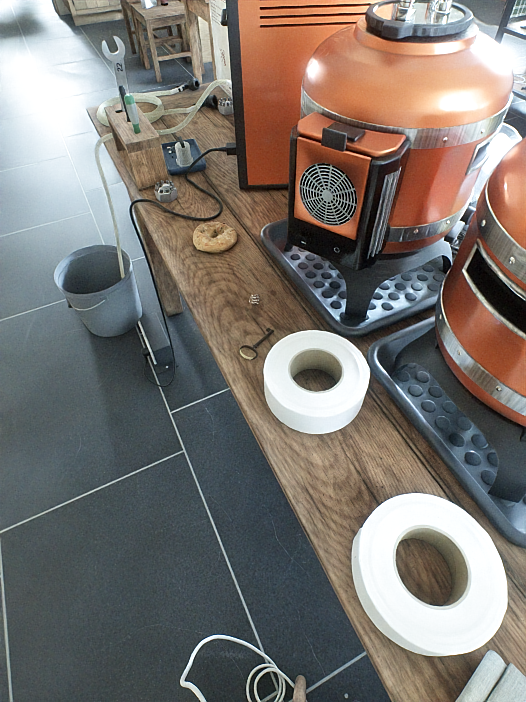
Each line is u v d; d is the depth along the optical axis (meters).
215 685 1.026
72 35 4.370
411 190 0.572
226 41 1.251
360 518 0.532
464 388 0.542
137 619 1.115
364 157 0.482
